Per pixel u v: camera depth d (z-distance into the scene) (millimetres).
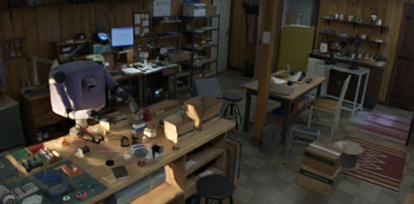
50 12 4414
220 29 7786
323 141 4646
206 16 6547
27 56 4314
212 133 2766
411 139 4749
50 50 4567
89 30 5003
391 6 5670
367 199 3315
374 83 5776
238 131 4900
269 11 3914
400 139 4733
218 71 8167
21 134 4118
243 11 7841
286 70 5568
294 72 5452
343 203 3258
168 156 2372
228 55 8321
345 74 6104
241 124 5151
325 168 3326
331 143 4589
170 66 5572
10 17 3980
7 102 3990
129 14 5544
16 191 1823
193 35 6371
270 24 3952
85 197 1848
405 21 5576
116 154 2369
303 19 10604
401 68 5837
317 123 5276
